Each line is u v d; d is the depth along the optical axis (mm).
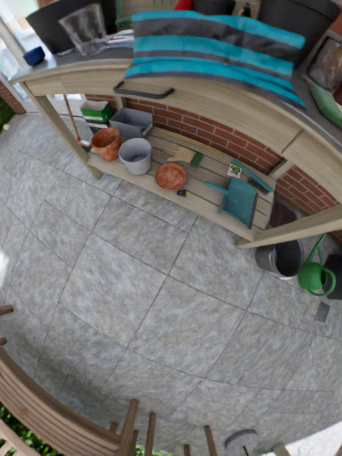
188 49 124
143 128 832
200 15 76
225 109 208
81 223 983
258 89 121
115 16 190
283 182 848
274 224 959
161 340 807
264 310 829
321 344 702
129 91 209
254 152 785
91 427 337
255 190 755
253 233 721
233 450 424
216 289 876
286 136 186
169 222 975
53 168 1104
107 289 884
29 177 1098
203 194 770
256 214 743
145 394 693
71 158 1117
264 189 749
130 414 521
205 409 639
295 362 692
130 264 919
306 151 183
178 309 853
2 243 955
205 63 115
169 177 789
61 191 1046
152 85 216
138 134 796
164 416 627
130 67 129
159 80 201
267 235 595
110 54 165
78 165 1095
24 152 1191
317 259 889
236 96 174
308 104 129
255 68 134
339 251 893
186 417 620
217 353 773
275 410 565
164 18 85
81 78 230
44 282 887
